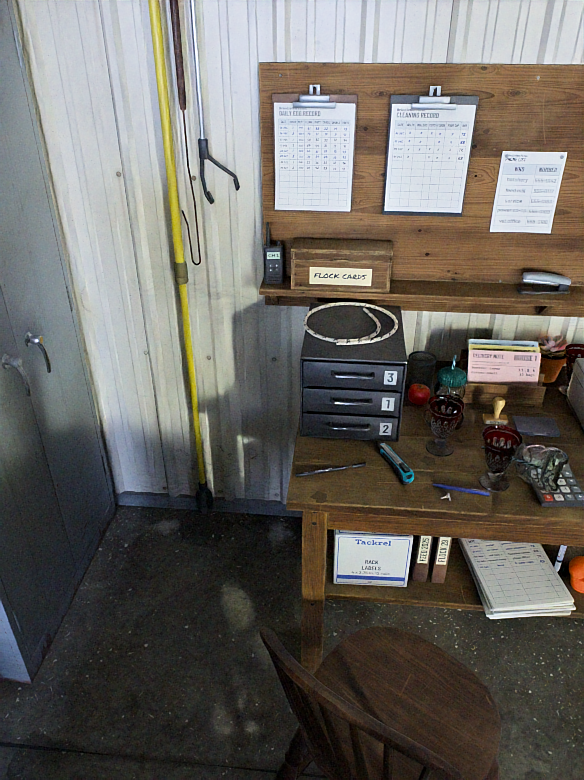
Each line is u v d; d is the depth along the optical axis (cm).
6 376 166.0
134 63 170.3
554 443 165.5
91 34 167.6
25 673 186.2
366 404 156.6
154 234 195.6
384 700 139.1
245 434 233.2
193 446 239.1
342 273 180.9
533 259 184.5
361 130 170.3
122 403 231.1
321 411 162.2
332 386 157.9
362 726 90.3
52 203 186.5
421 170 172.9
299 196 179.1
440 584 170.8
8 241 163.7
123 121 176.8
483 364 180.0
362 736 132.2
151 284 204.3
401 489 149.9
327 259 179.2
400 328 168.0
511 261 185.5
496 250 184.2
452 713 136.3
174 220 185.2
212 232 191.6
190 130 178.1
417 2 156.7
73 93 175.9
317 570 163.0
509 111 164.4
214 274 198.7
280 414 226.1
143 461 245.5
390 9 158.0
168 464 242.6
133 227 193.1
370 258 177.8
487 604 161.9
